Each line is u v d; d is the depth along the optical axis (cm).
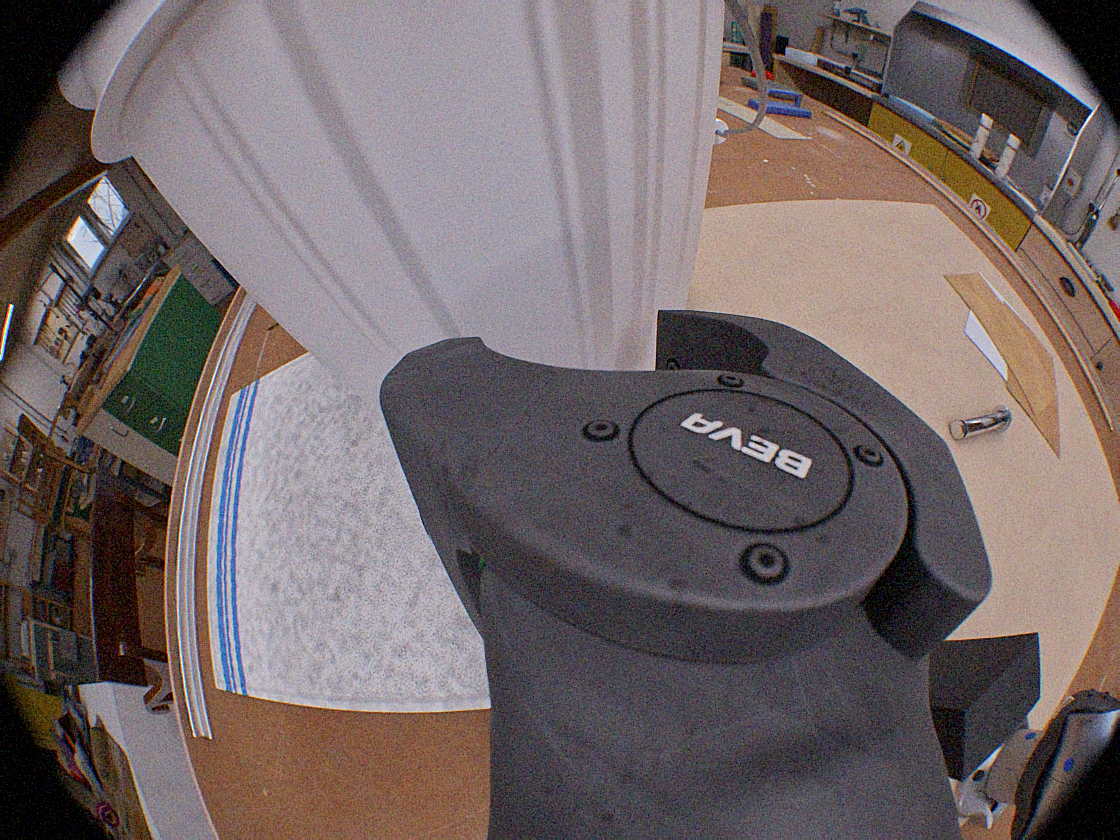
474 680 18.4
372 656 19.4
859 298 27.9
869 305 27.4
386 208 7.5
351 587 21.8
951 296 26.9
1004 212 59.7
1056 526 12.7
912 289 27.9
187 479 27.0
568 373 5.8
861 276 29.2
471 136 6.6
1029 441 17.5
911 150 95.2
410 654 19.4
